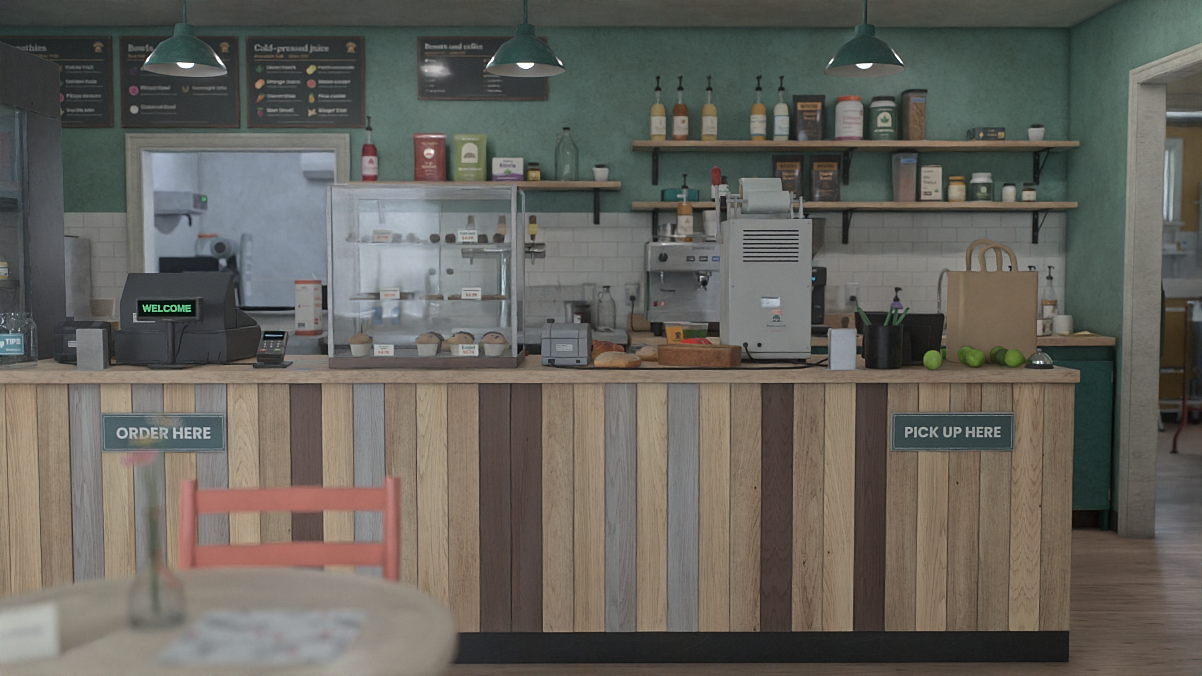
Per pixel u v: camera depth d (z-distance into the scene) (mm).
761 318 3815
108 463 3565
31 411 3555
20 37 5933
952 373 3533
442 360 3600
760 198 3830
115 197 5994
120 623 1515
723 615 3605
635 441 3571
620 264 6032
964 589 3607
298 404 3560
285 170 9383
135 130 5975
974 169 6017
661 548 3595
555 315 6044
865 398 3572
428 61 5954
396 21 5832
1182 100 5994
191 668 1341
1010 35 5979
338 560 2167
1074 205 5792
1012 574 3604
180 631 1481
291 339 5383
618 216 6018
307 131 5982
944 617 3611
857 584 3605
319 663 1359
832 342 3535
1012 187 5931
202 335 3780
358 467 3570
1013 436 3573
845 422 3574
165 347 3781
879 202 5784
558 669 3560
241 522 3580
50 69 4107
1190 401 9025
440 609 1579
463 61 5955
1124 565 4838
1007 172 6019
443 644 1429
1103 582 4570
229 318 3842
